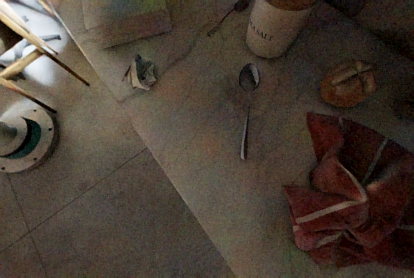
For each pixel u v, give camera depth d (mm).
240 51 329
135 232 1063
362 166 255
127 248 1040
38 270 1029
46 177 1192
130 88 317
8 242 1083
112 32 322
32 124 1206
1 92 1420
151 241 1044
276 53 301
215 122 289
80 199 1137
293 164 263
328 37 328
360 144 265
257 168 264
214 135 283
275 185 255
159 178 1151
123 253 1033
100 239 1061
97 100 1351
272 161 266
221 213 248
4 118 1185
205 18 357
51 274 1020
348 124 273
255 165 265
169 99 306
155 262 1011
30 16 1663
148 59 334
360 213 187
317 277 220
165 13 315
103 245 1051
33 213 1127
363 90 248
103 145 1240
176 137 285
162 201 1108
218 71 318
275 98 296
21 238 1086
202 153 275
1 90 1426
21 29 932
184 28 352
